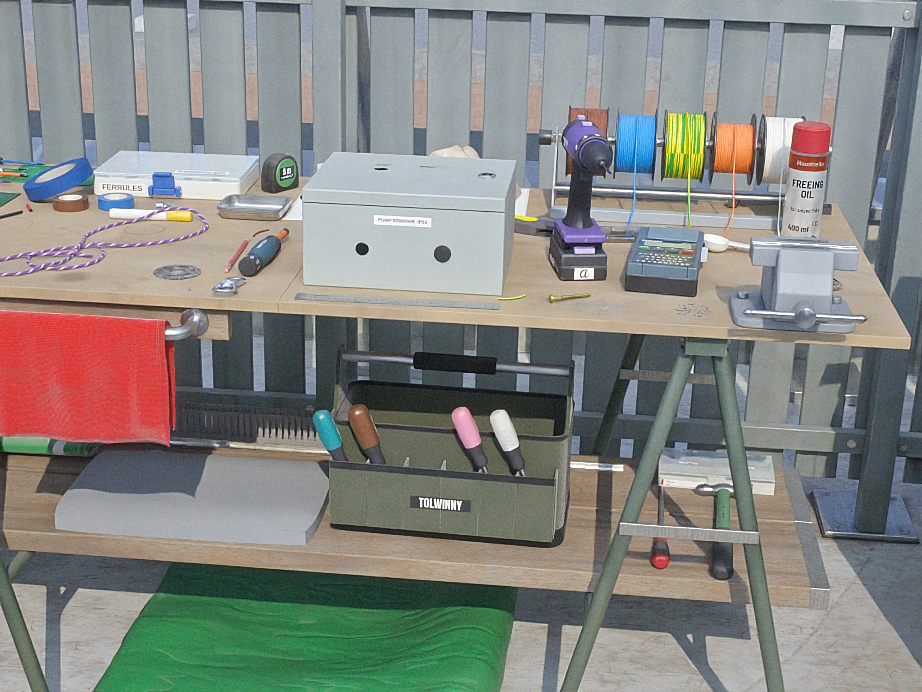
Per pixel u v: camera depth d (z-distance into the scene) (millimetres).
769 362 3138
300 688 2505
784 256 1964
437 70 2993
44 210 2524
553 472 2373
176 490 2507
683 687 2607
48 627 2743
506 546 2423
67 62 3067
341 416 2485
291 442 2783
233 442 2774
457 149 2610
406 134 3046
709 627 2803
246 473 2582
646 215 2535
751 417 3186
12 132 3133
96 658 2648
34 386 2115
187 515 2427
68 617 2778
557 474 2350
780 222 2515
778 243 1993
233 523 2413
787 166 2524
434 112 3024
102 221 2468
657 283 2160
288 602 2831
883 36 2878
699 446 3222
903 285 2956
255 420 2774
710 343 2069
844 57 2900
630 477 2687
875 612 2872
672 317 2071
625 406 3838
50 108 3106
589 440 3244
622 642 2744
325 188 2116
